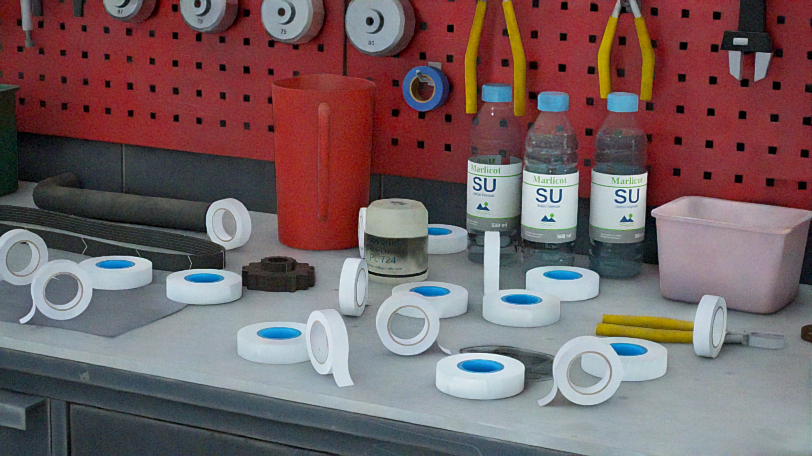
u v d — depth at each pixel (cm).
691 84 206.7
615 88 211.1
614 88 211.1
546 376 168.1
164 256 204.4
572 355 158.7
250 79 234.1
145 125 243.3
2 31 251.4
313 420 162.8
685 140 208.3
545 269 200.9
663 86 208.3
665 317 184.6
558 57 213.6
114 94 244.7
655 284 202.7
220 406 167.3
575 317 188.6
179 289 190.9
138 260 201.4
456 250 215.9
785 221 197.3
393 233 199.6
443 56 220.6
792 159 202.9
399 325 184.4
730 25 203.2
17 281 196.4
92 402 176.9
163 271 204.5
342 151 212.8
